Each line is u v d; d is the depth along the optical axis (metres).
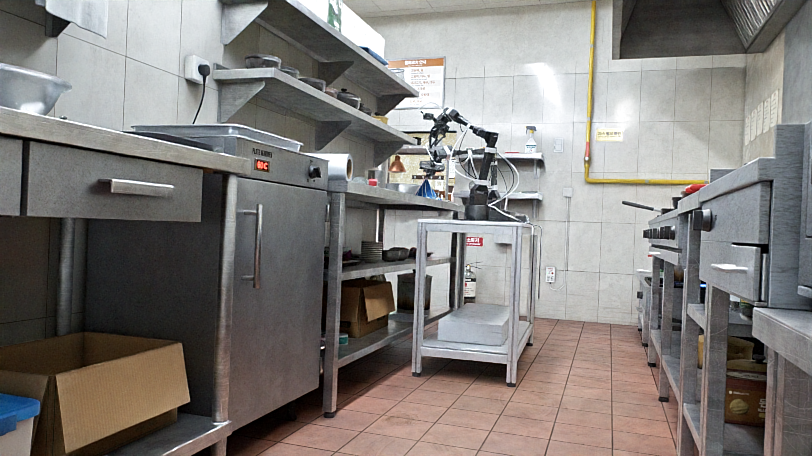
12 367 1.401
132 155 1.176
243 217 1.663
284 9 2.486
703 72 4.607
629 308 4.753
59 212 1.034
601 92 4.840
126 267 1.728
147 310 1.703
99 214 1.115
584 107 4.880
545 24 4.985
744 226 0.961
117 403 1.284
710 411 1.382
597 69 4.851
